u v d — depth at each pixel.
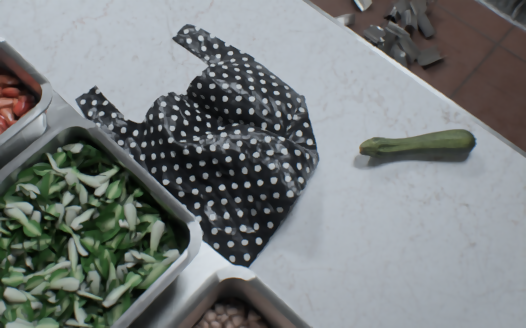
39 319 0.786
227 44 1.076
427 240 0.905
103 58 1.069
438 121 0.999
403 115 1.005
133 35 1.091
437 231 0.911
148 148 0.968
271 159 0.903
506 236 0.906
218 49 1.071
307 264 0.891
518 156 0.967
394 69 1.048
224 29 1.094
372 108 1.012
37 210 0.866
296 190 0.878
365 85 1.034
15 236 0.844
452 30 2.053
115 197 0.860
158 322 0.857
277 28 1.093
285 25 1.096
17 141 0.944
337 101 1.020
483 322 0.848
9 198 0.872
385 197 0.938
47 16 1.115
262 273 0.886
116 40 1.087
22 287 0.810
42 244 0.831
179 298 0.872
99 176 0.875
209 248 0.906
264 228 0.900
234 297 0.841
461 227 0.913
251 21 1.102
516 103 1.916
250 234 0.905
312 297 0.868
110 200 0.860
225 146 0.923
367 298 0.866
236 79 0.996
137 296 0.809
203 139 0.930
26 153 0.875
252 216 0.909
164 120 0.953
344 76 1.043
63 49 1.079
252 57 1.057
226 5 1.120
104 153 0.893
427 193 0.940
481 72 1.972
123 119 0.992
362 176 0.955
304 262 0.892
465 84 1.952
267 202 0.894
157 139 0.953
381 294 0.869
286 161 0.899
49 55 1.074
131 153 0.977
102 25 1.103
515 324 0.846
